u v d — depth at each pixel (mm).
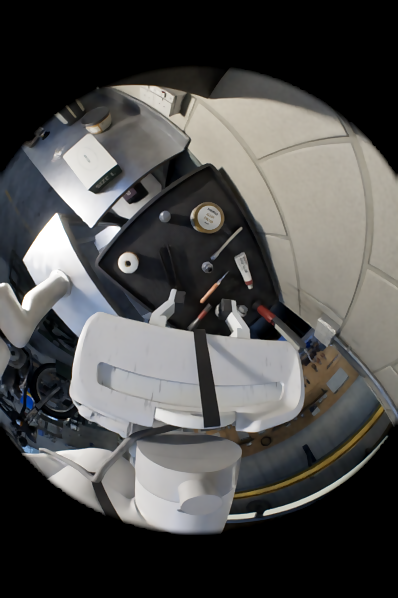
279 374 82
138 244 320
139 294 395
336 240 147
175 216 310
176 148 243
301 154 76
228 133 126
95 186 213
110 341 77
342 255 152
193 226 326
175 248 357
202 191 289
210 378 69
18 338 93
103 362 67
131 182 277
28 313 140
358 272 127
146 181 656
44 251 237
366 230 67
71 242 286
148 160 248
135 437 51
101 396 52
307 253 260
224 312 126
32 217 441
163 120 132
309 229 200
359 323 165
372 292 102
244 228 378
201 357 79
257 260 454
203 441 64
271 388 77
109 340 77
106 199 278
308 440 755
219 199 312
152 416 54
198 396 69
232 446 53
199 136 173
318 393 1225
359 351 179
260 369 84
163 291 414
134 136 170
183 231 338
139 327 88
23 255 559
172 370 75
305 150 63
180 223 324
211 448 52
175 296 123
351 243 114
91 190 215
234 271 451
